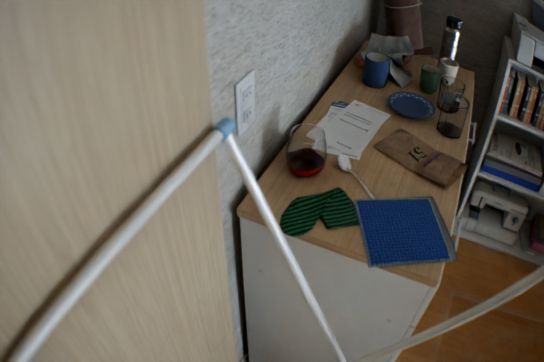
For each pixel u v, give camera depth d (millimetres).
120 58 418
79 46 358
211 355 990
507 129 1751
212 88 707
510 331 1524
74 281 432
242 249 1013
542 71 1228
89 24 358
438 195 931
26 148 340
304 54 1056
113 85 423
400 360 1492
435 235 839
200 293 811
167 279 671
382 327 956
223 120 643
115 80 423
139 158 509
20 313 379
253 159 972
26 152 342
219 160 819
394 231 849
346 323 1013
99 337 534
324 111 1175
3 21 259
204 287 820
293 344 1214
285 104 1046
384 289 865
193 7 499
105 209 477
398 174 984
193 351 873
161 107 516
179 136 575
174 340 766
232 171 889
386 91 1264
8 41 276
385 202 910
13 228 350
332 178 973
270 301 1110
